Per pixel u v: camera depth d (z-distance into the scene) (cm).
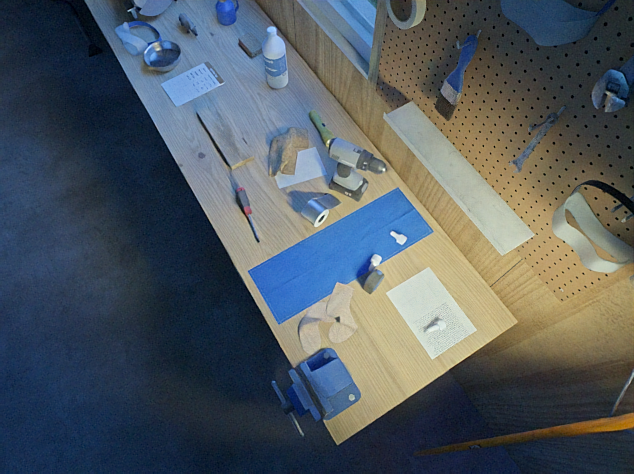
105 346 216.9
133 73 172.4
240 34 180.4
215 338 217.6
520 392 152.6
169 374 210.7
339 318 127.4
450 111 100.0
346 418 118.1
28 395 207.8
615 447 118.0
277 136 154.5
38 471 194.1
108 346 216.9
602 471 130.3
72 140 270.8
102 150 267.2
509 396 162.5
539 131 81.2
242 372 210.5
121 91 286.9
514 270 118.5
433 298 131.7
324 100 164.8
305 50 169.8
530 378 141.1
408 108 115.8
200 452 196.2
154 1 176.3
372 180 149.6
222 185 149.8
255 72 171.4
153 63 172.8
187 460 194.9
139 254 237.5
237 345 215.9
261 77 170.3
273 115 162.2
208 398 205.7
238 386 207.8
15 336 219.8
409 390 120.8
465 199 103.9
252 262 137.7
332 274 135.4
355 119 160.7
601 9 58.0
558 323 112.9
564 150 80.6
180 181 256.8
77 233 243.6
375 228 141.8
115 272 233.4
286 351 125.8
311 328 128.3
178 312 223.5
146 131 272.7
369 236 140.6
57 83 290.9
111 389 208.2
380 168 127.5
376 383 121.7
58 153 266.8
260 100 165.4
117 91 287.0
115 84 289.6
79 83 290.5
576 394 122.0
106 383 209.4
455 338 126.5
